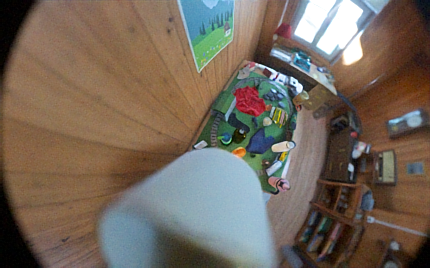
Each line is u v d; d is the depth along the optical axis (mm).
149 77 248
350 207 556
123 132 229
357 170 733
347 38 469
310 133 1579
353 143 878
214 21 337
